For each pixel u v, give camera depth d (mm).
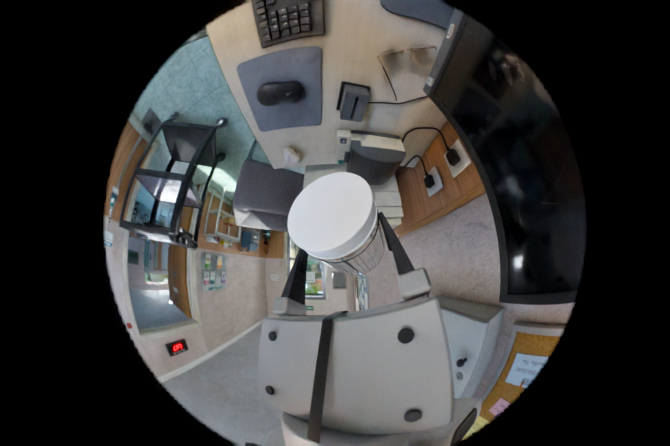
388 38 87
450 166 313
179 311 1469
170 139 356
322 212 96
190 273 1058
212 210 1504
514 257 58
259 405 373
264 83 168
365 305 1774
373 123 333
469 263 277
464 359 130
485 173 89
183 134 428
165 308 1055
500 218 77
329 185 107
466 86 63
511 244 63
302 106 260
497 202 80
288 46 97
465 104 81
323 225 90
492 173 80
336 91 232
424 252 520
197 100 335
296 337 52
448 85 89
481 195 231
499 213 78
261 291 3054
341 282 3471
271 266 3480
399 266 67
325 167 593
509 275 61
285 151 378
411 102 247
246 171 911
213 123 643
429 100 226
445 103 112
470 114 81
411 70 156
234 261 2181
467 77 53
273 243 3635
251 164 948
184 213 1242
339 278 3495
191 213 1250
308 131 351
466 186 275
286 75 166
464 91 71
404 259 68
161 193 414
